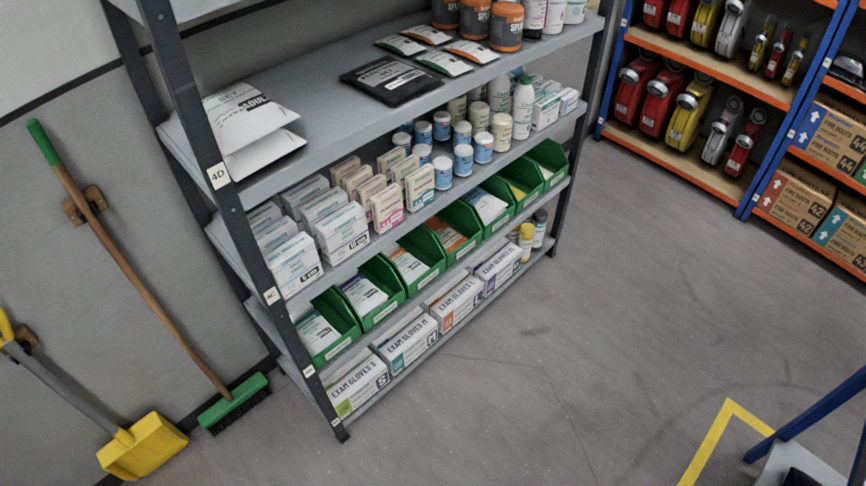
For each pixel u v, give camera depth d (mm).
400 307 1388
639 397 1703
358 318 1281
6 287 828
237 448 1551
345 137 848
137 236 1051
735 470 1481
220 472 1485
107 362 1153
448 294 1735
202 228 1138
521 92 1274
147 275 1131
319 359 1219
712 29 2132
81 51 734
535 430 1625
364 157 1328
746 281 2091
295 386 1732
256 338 1609
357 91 964
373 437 1604
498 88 1326
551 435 1611
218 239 1107
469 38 1148
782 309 1972
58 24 673
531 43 1150
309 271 994
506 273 1893
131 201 993
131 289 1111
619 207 2437
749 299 2016
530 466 1535
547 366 1803
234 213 747
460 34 1162
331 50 1117
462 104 1372
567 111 1502
